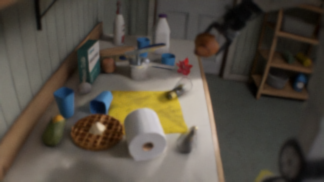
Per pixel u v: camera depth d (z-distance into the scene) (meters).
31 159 0.714
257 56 2.839
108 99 0.916
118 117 0.905
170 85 1.112
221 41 2.937
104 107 0.950
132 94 1.034
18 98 0.735
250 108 2.616
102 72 1.186
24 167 0.686
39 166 0.695
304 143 0.354
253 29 2.688
